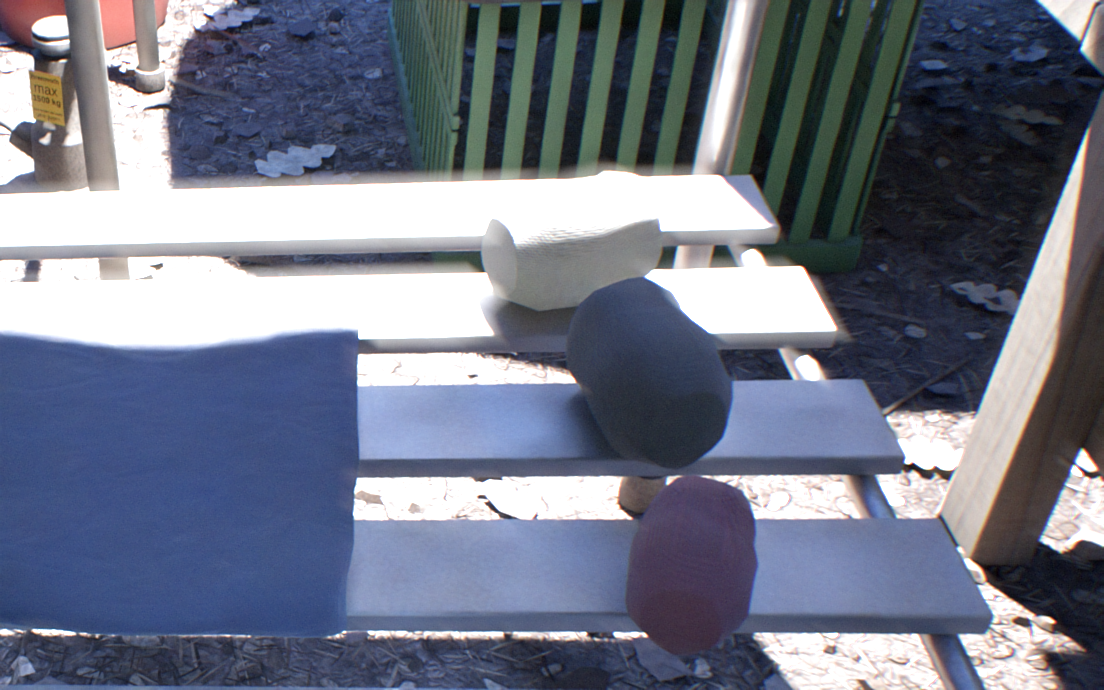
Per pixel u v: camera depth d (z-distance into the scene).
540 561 0.646
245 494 0.676
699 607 0.572
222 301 0.811
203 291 0.828
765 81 1.180
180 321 0.797
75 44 1.050
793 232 1.262
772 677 0.937
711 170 0.898
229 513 0.667
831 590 0.620
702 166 0.900
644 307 0.683
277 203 0.895
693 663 0.952
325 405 0.719
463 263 1.300
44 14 1.705
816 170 1.224
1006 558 0.993
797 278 0.795
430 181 1.373
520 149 1.233
